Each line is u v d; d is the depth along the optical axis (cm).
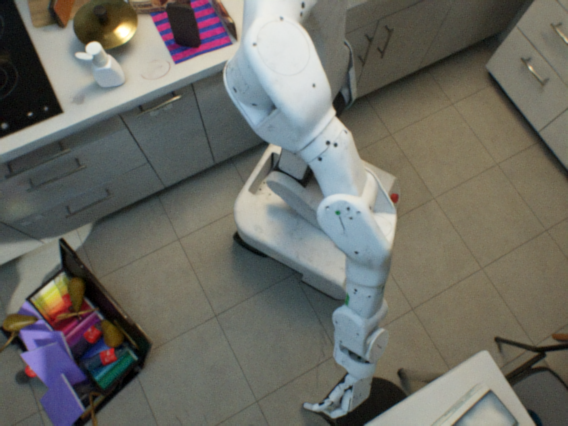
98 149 146.2
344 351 96.7
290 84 60.9
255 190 184.5
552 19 181.6
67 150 132.0
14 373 180.5
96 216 187.5
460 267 203.1
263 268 198.9
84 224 188.4
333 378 185.2
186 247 200.5
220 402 180.4
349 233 71.4
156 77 129.1
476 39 225.9
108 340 168.6
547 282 202.6
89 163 150.7
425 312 195.8
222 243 201.8
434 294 198.5
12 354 182.7
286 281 197.5
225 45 133.2
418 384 186.0
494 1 197.7
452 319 195.3
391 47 186.9
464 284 200.6
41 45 130.9
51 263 195.5
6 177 128.5
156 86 128.1
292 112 61.1
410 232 207.5
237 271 198.0
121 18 122.9
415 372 165.4
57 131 122.5
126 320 161.6
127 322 166.1
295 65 61.6
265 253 177.0
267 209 168.0
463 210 212.2
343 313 86.3
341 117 225.7
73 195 163.6
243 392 182.0
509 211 213.1
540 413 142.2
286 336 189.9
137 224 202.9
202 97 149.9
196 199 208.1
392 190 175.3
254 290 195.6
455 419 107.5
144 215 204.4
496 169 220.1
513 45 205.3
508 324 195.7
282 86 60.4
